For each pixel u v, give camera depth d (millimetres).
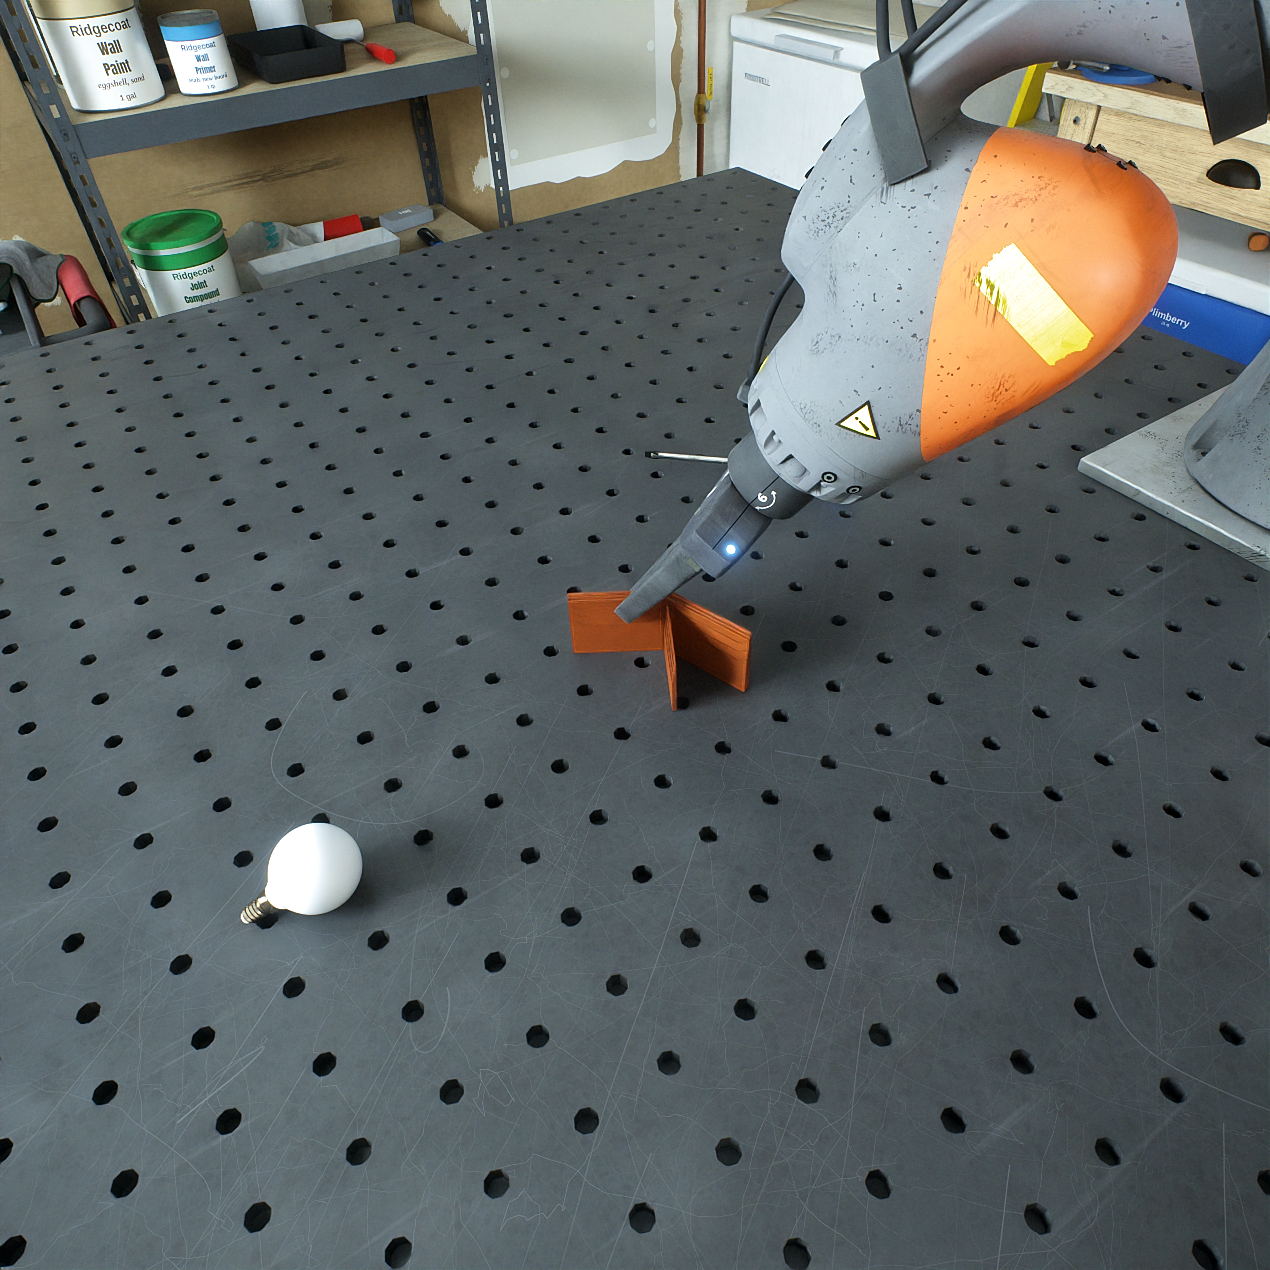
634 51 2591
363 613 733
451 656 693
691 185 1456
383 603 741
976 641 684
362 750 629
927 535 779
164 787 612
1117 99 1765
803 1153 437
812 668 670
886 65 385
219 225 1925
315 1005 499
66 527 835
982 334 397
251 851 573
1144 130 1788
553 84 2521
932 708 638
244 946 526
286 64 1792
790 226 435
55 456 927
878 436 456
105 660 705
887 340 417
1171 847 550
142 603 764
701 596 733
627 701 653
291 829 584
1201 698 641
